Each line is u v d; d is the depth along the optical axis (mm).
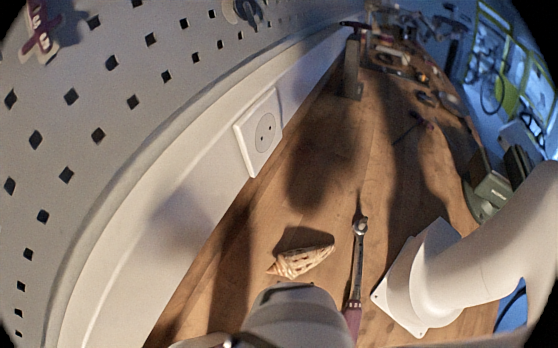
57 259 71
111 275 98
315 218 308
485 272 62
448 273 112
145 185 145
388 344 166
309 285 143
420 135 382
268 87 214
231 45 178
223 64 182
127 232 119
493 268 54
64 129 68
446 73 1217
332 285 241
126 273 109
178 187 143
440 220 189
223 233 294
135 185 148
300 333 71
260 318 91
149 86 120
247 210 335
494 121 1563
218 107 198
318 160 378
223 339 178
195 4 113
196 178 159
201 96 193
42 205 60
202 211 181
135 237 116
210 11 144
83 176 92
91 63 68
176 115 173
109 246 113
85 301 83
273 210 328
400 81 559
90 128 87
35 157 50
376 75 592
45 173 60
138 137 129
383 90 520
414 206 284
